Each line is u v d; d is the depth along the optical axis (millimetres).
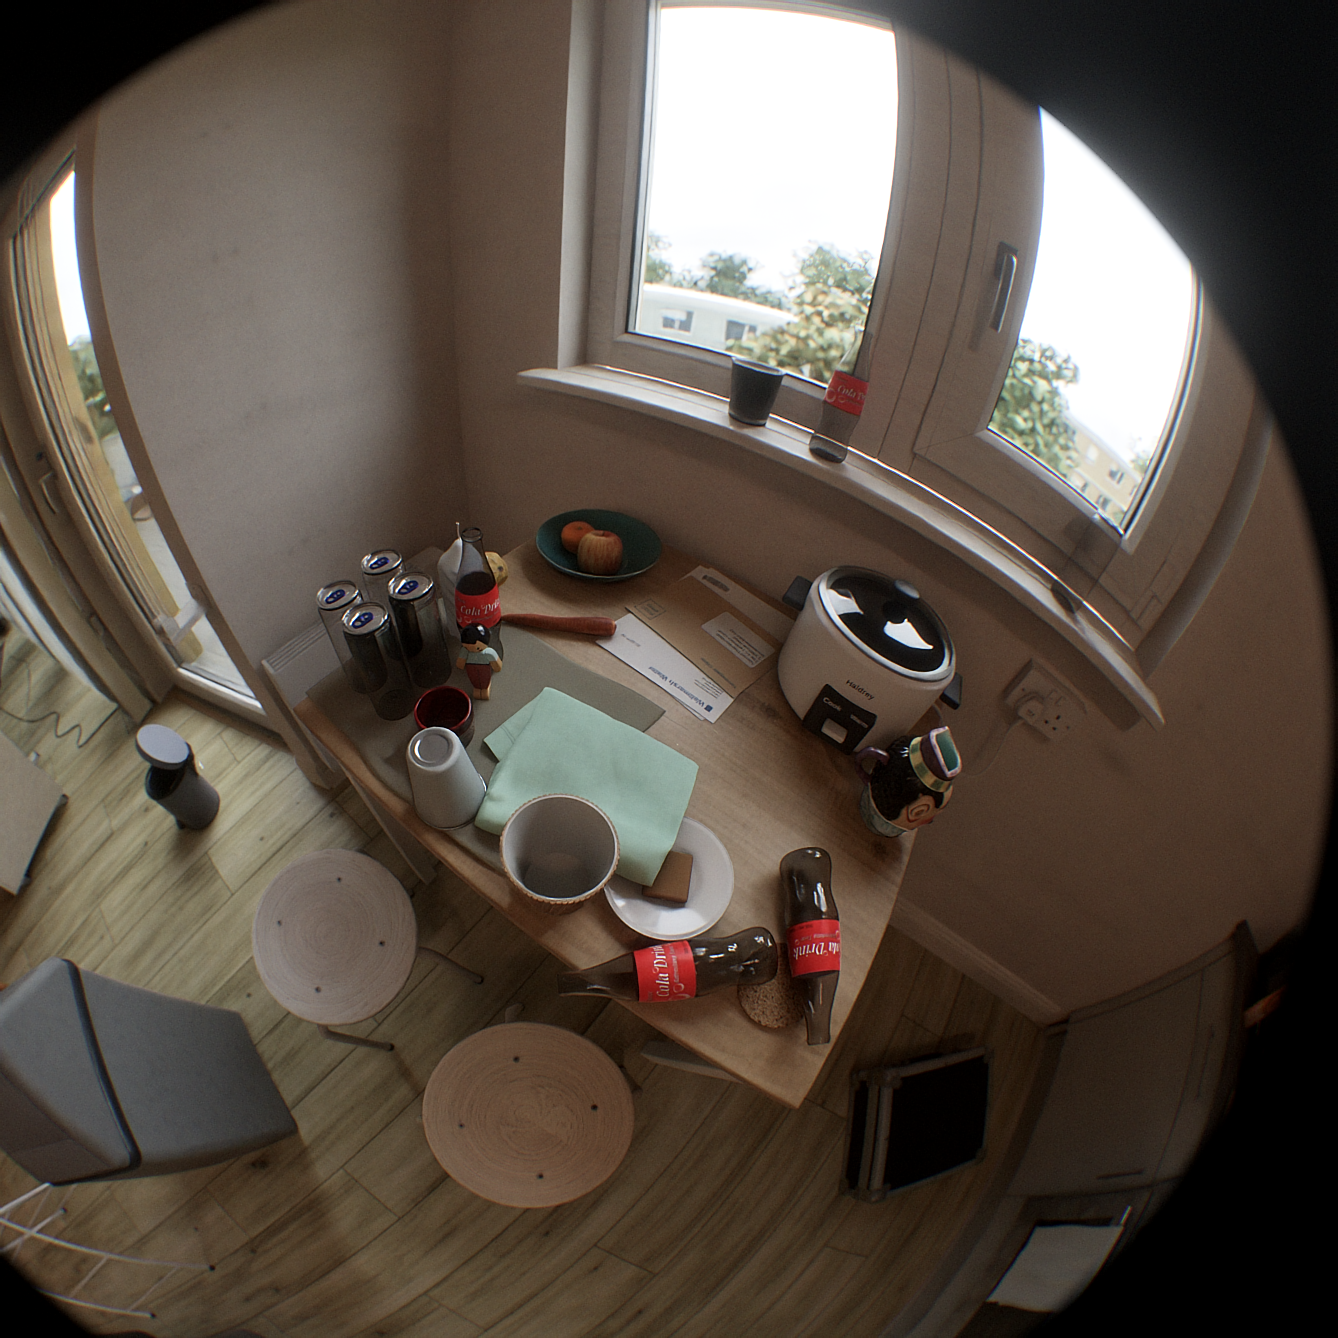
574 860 506
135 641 1337
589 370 774
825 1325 343
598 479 909
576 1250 632
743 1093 882
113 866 1110
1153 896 414
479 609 566
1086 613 427
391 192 474
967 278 281
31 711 1468
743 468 701
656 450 782
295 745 1213
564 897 481
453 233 628
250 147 221
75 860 1090
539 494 1038
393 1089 875
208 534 687
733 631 727
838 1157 733
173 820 1243
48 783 1091
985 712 638
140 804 1261
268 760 1405
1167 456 184
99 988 477
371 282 608
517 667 669
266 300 490
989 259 230
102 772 1317
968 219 206
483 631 552
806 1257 545
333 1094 844
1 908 879
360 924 715
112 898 1045
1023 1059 766
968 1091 656
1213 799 248
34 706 1488
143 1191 482
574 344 759
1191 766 294
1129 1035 391
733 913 473
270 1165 684
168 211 226
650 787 538
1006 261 195
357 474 890
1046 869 661
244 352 529
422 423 938
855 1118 767
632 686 658
